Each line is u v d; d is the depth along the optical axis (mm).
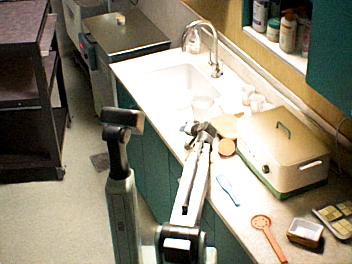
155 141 3040
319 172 2375
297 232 2208
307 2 2508
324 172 2389
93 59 3922
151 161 3219
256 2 2357
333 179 2490
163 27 4257
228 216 2328
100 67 3881
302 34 2234
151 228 3557
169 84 3413
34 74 3822
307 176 2357
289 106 2816
